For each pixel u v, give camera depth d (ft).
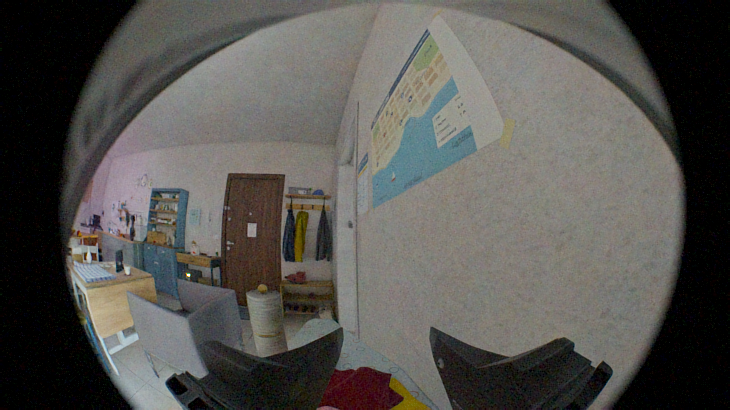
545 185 0.438
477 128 0.751
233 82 4.106
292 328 5.762
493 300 0.613
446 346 0.217
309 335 1.535
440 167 1.065
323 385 0.192
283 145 8.890
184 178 6.617
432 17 0.917
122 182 3.976
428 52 1.074
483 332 0.612
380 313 1.949
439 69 0.982
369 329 2.340
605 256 0.190
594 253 0.233
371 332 2.240
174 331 1.217
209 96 4.250
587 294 0.222
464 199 0.868
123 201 3.997
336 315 6.993
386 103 2.026
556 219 0.392
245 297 6.935
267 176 8.340
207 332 1.829
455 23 0.707
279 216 8.236
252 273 7.329
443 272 0.988
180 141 6.223
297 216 8.416
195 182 6.888
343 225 6.663
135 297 0.936
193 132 5.978
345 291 6.236
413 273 1.326
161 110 3.409
